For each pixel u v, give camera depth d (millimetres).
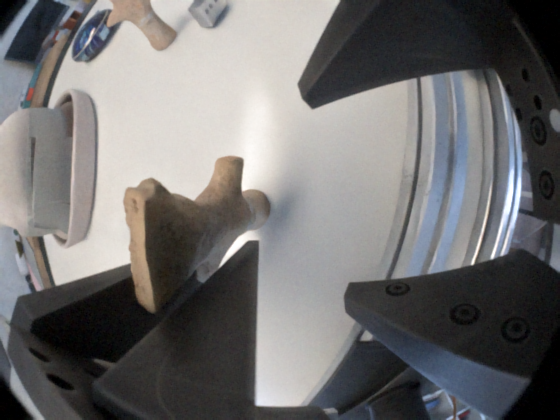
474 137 105
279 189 148
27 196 89
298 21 121
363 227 141
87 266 222
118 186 179
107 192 184
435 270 97
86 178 168
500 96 59
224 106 146
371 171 134
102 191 186
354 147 134
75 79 181
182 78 148
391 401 86
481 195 109
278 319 166
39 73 204
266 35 129
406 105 119
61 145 133
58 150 129
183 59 145
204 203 60
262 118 142
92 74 170
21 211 83
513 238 674
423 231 96
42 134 102
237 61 138
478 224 110
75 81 181
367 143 131
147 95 157
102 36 134
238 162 70
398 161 129
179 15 136
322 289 154
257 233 157
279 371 180
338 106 131
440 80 76
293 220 150
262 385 191
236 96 143
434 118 84
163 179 165
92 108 169
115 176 178
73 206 156
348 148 135
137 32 147
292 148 142
